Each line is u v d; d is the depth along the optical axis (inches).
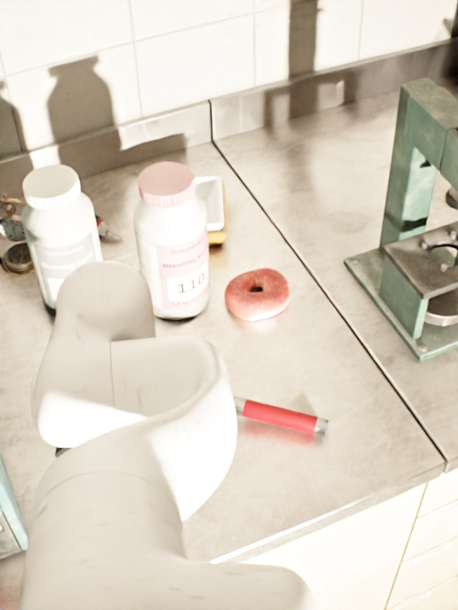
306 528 37.77
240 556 37.00
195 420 20.32
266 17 51.88
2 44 45.96
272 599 14.56
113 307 24.94
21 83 48.20
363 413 41.35
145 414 23.24
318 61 56.01
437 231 43.98
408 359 43.52
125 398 23.09
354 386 42.49
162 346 23.84
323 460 39.62
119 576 14.46
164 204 40.16
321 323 45.39
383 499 39.11
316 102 57.87
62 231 41.22
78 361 23.44
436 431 40.45
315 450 40.02
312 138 56.49
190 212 41.18
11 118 49.56
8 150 51.04
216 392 21.44
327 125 57.45
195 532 37.31
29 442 40.82
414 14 56.38
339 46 55.81
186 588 14.47
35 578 15.06
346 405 41.72
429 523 46.41
